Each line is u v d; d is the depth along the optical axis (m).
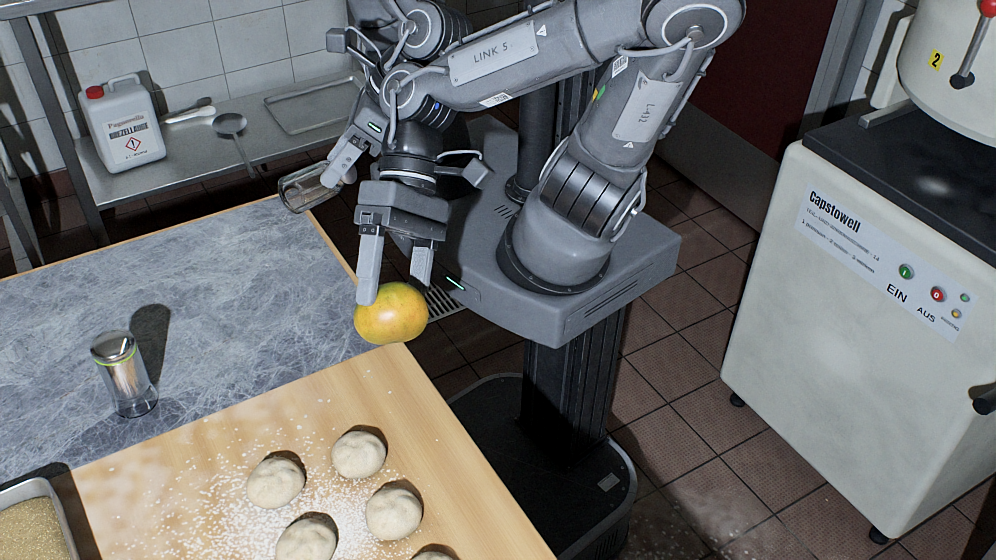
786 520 2.026
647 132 0.913
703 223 2.887
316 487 1.029
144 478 1.035
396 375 1.165
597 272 1.177
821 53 2.355
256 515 0.999
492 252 1.235
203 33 2.889
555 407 1.767
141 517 0.994
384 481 1.036
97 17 2.681
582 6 0.798
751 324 2.046
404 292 0.891
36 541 0.938
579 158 1.018
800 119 2.502
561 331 1.176
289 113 2.964
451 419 1.109
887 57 1.726
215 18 2.880
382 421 1.105
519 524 0.994
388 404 1.127
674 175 3.099
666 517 2.028
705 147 2.912
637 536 1.989
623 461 1.846
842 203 1.674
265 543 0.971
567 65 0.827
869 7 2.192
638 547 1.967
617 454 1.859
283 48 3.075
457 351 2.426
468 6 3.384
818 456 1.995
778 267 1.896
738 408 2.282
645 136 0.919
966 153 1.674
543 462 1.841
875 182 1.612
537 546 0.973
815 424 1.966
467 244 1.248
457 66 0.867
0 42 2.579
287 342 1.207
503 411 1.945
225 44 2.952
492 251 1.237
